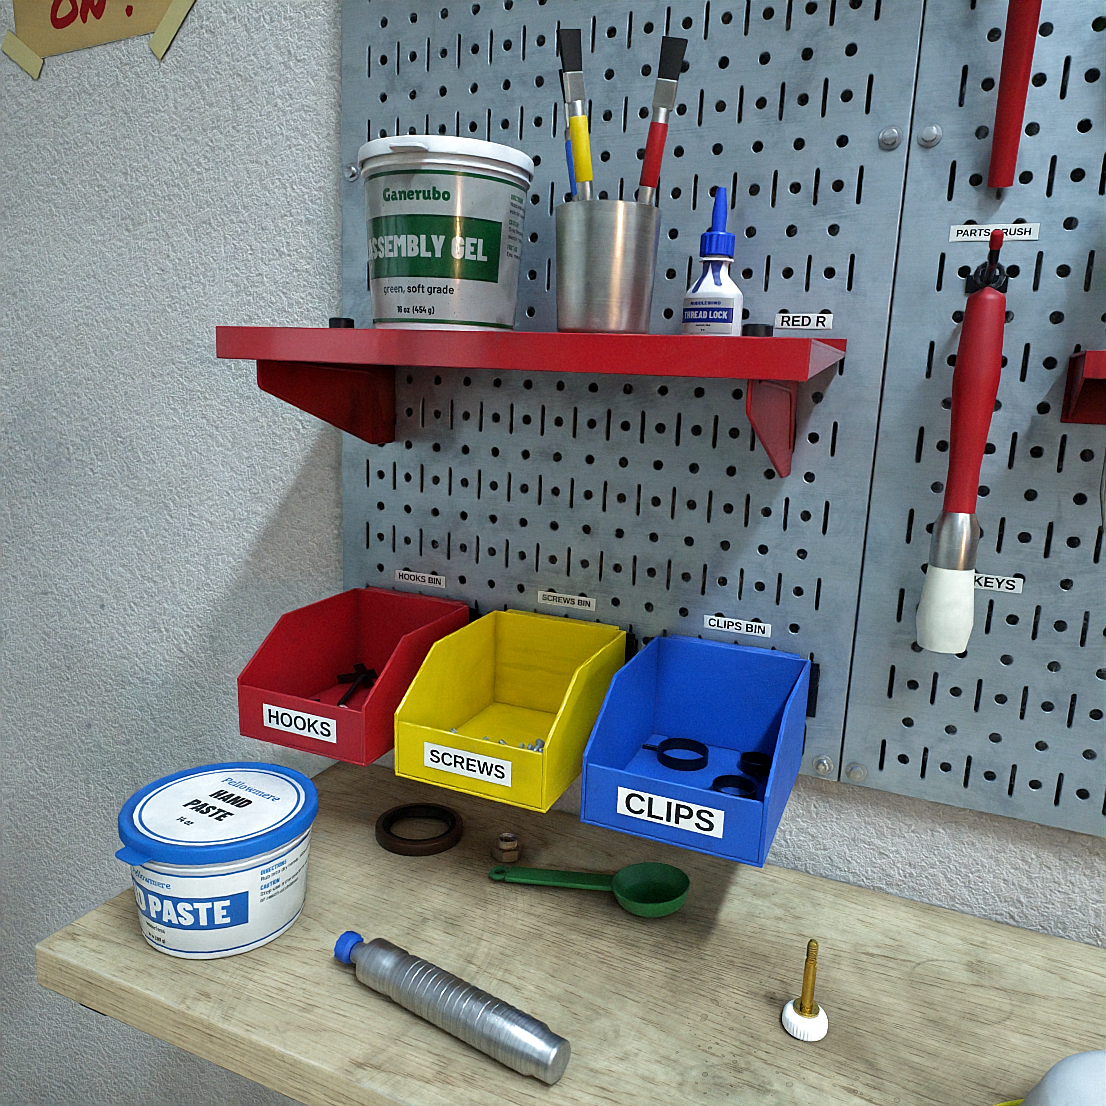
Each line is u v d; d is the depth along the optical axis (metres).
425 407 0.676
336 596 0.687
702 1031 0.470
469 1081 0.430
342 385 0.624
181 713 0.864
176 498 0.822
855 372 0.547
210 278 0.765
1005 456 0.521
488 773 0.528
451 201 0.509
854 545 0.564
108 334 0.824
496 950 0.529
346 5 0.650
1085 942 0.562
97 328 0.829
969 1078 0.446
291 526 0.772
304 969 0.506
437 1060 0.443
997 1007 0.498
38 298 0.855
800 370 0.410
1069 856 0.558
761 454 0.578
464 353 0.479
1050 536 0.535
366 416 0.654
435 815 0.679
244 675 0.603
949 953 0.545
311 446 0.749
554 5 0.587
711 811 0.474
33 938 1.022
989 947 0.552
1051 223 0.493
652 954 0.532
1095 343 0.494
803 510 0.573
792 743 0.529
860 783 0.586
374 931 0.542
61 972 0.510
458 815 0.671
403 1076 0.432
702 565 0.607
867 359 0.543
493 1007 0.447
